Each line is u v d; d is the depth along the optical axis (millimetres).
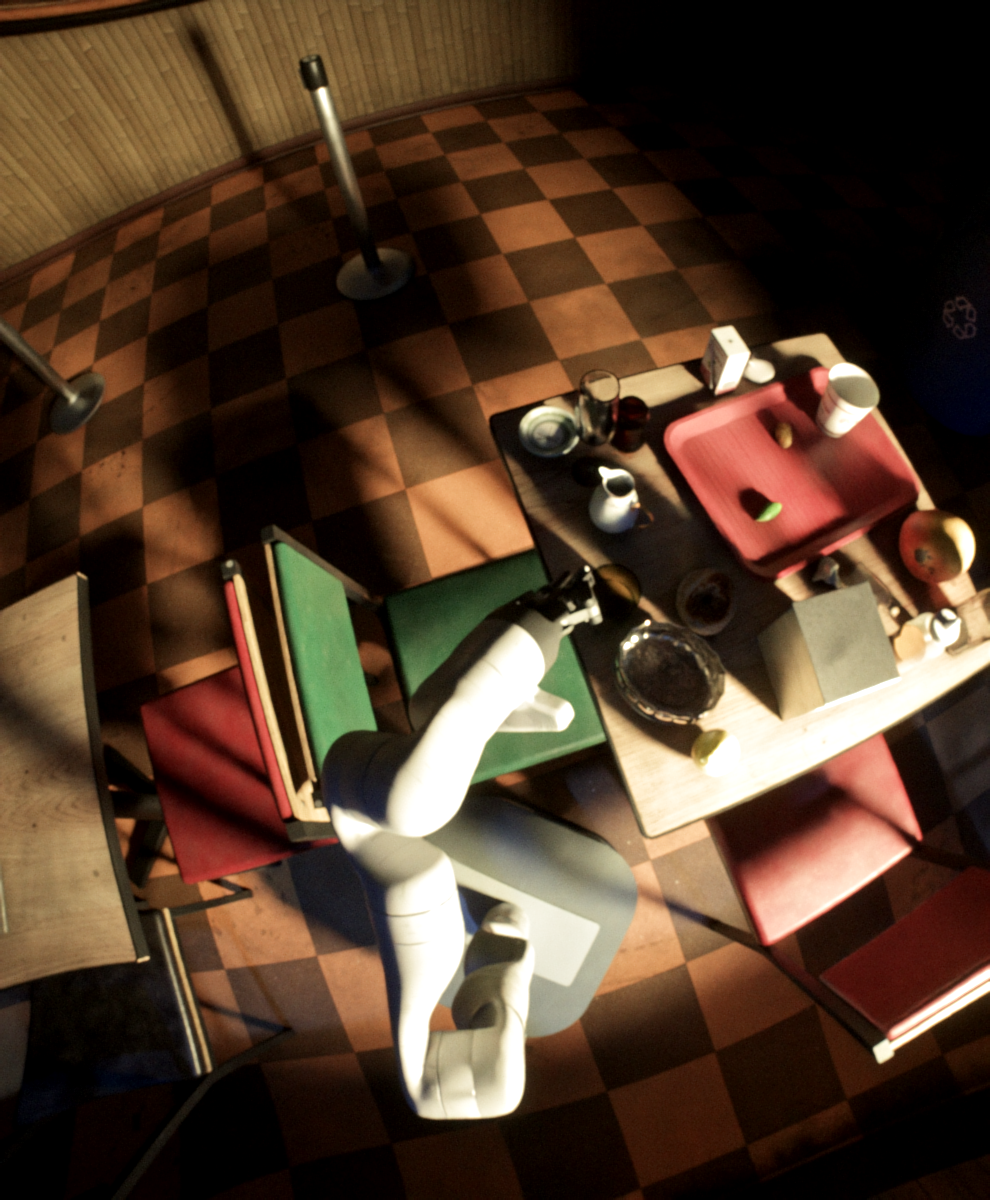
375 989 1316
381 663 1615
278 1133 1161
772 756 763
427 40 2222
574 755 1502
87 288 2363
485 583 1176
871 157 2408
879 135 2495
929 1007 542
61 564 1801
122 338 2171
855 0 2501
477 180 2332
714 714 789
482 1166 1117
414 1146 1143
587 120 2517
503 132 2495
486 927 882
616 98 2620
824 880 936
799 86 2708
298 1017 1287
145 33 1854
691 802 752
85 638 899
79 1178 1153
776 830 979
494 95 2637
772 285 2019
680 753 775
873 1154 1040
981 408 1582
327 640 857
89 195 2307
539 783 1484
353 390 1937
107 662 1664
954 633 628
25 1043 1259
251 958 1349
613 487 872
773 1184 1050
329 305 2095
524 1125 1154
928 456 1734
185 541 1787
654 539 881
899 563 842
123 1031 886
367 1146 1145
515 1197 1086
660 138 2433
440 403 1893
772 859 962
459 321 2014
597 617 550
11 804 788
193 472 1877
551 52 2438
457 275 2101
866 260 2082
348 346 2010
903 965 631
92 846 763
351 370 1969
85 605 927
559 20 2268
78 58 1861
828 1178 1025
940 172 2359
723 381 923
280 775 716
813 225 2163
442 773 386
